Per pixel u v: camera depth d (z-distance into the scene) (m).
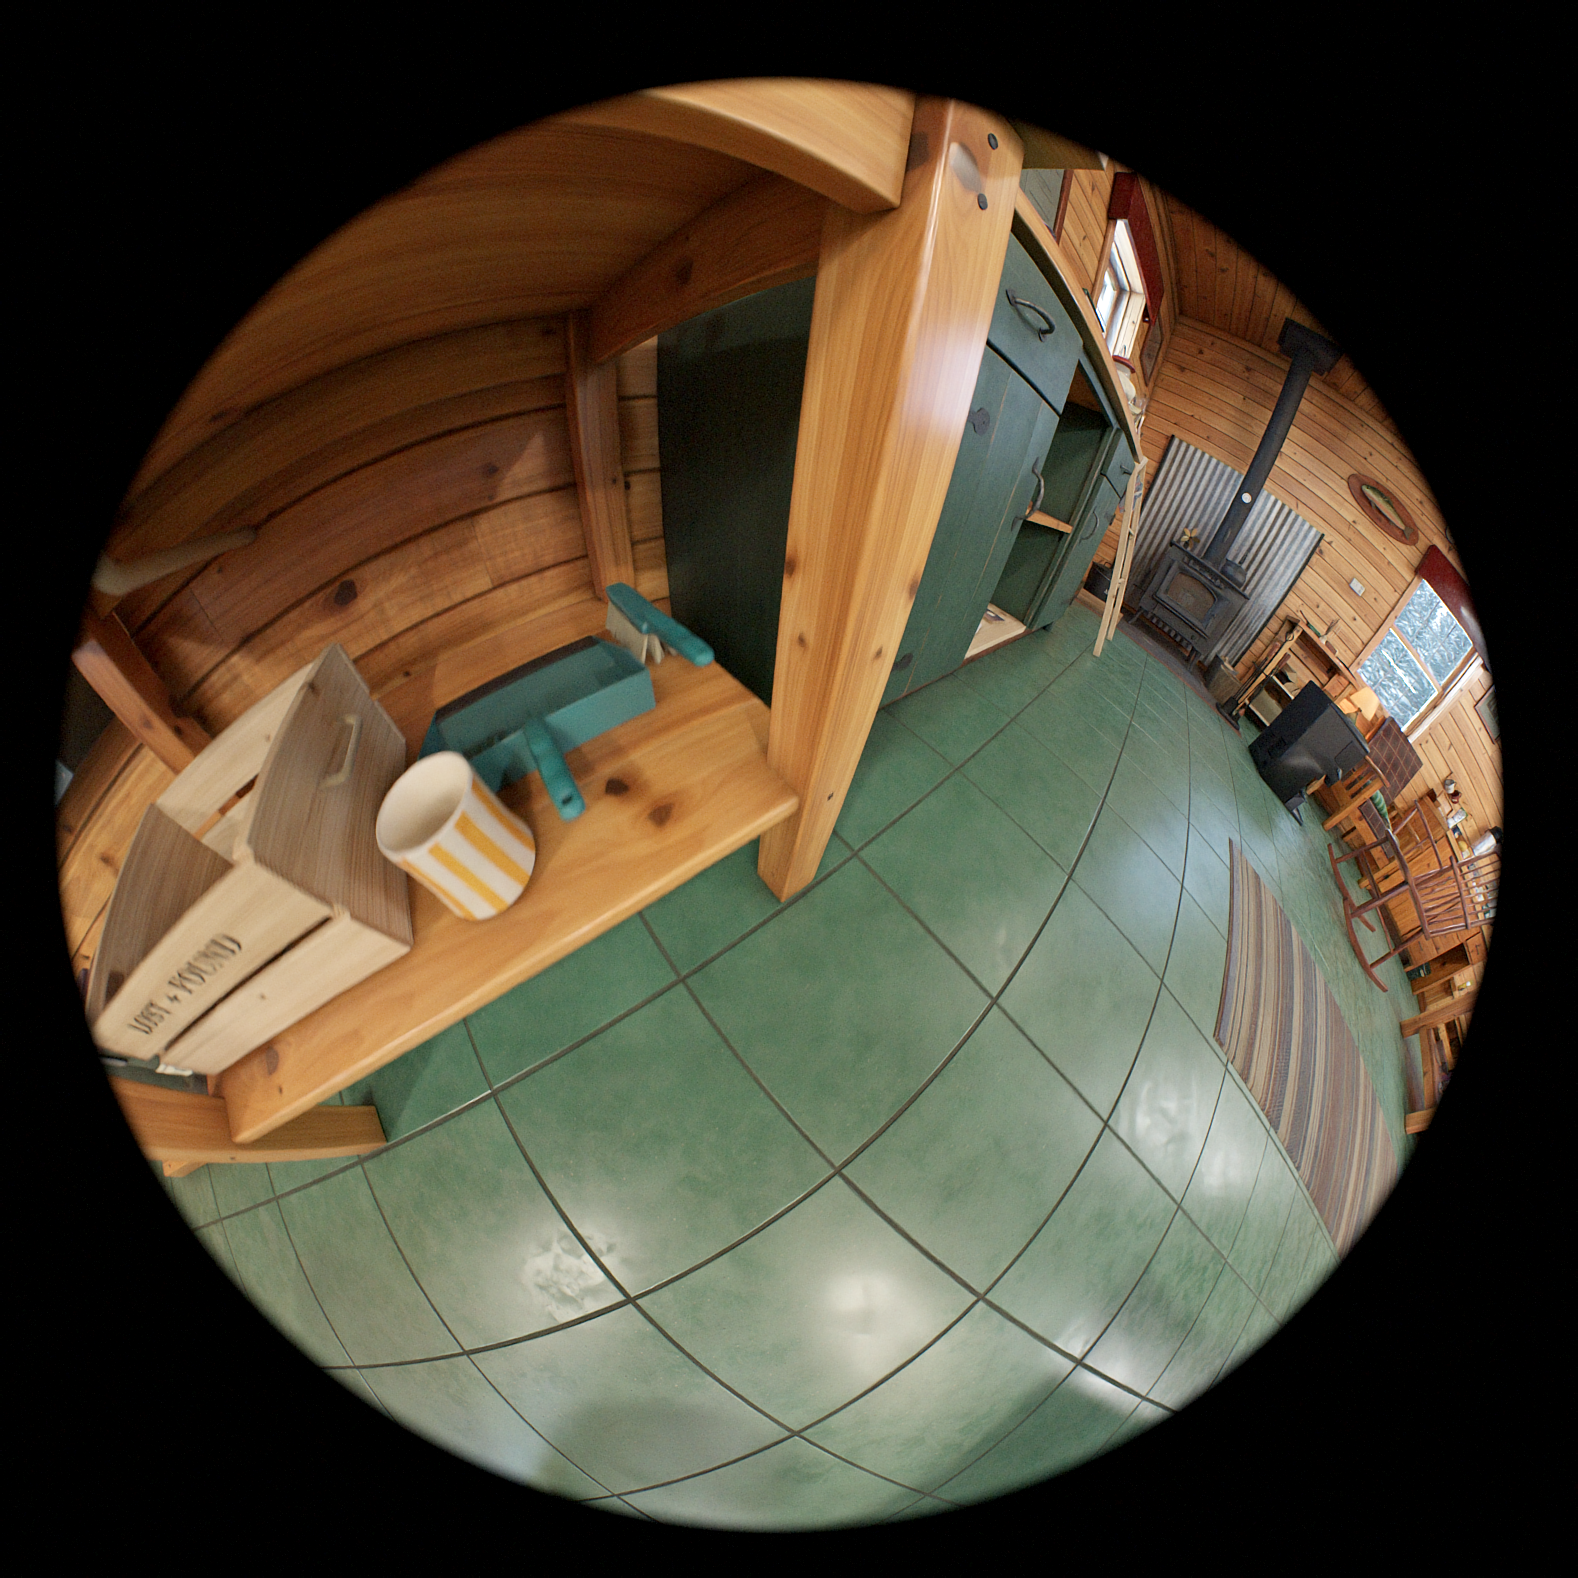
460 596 0.401
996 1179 0.285
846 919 0.501
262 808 0.087
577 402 0.262
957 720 0.788
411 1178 0.194
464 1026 0.344
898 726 0.750
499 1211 0.211
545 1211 0.229
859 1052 0.395
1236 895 0.548
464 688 0.379
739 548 0.432
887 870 0.551
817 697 0.231
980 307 0.057
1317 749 0.654
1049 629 1.260
